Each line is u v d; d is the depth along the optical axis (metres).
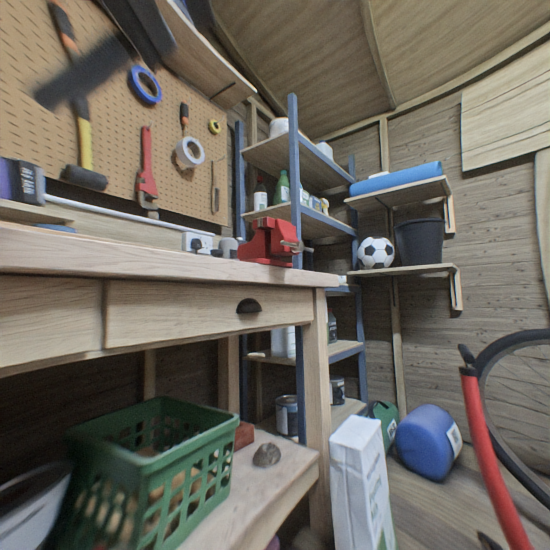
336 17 1.555
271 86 1.925
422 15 1.557
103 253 0.458
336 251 2.188
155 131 1.230
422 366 1.807
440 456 1.299
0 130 0.883
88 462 0.782
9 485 0.776
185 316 0.635
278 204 1.584
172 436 1.028
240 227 1.587
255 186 1.781
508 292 1.600
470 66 1.759
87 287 0.487
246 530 0.743
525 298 1.566
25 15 0.988
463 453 1.556
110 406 1.071
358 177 2.129
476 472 1.429
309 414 1.087
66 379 0.976
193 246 1.283
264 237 0.812
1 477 0.906
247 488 0.864
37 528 0.712
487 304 1.644
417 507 1.183
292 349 1.462
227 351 1.352
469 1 1.544
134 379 1.144
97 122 1.053
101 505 0.810
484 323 1.647
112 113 1.097
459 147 1.777
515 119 1.610
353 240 2.011
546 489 1.190
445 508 1.201
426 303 1.817
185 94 1.375
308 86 1.899
